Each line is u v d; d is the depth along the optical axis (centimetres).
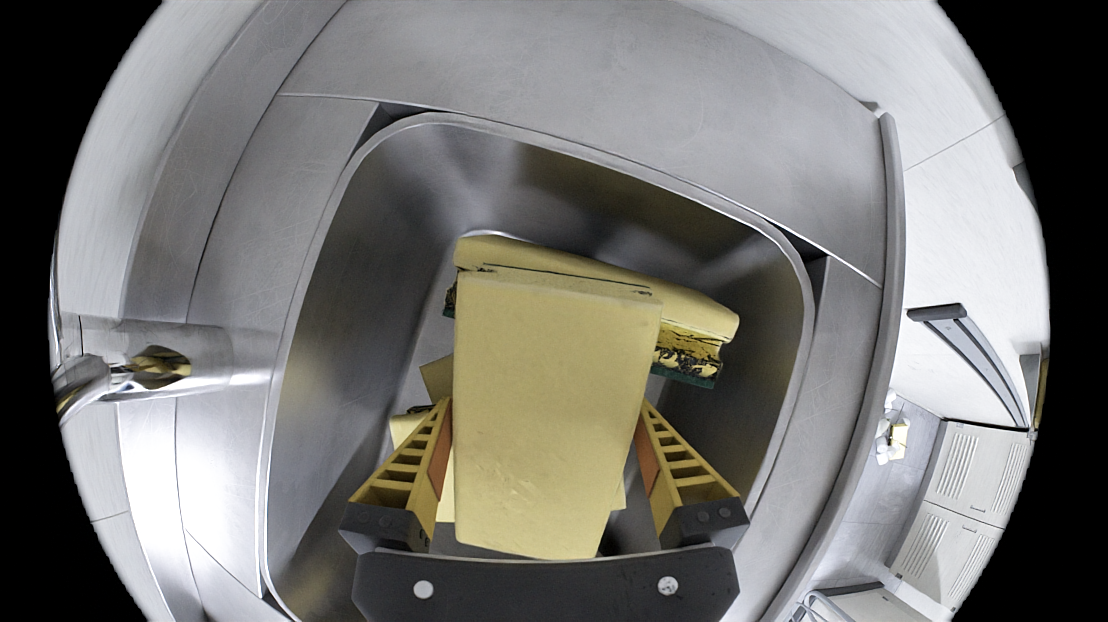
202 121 11.7
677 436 13.5
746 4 14.8
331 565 20.8
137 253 10.2
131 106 6.0
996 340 25.8
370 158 16.5
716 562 8.0
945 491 74.5
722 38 16.3
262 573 14.6
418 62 16.3
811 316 15.2
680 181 15.7
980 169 11.0
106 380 5.9
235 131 14.7
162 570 10.2
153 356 9.3
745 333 20.7
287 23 13.5
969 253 20.0
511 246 18.7
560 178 18.4
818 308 15.4
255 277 15.7
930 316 35.5
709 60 16.1
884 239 15.4
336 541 22.9
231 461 15.1
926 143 14.9
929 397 80.9
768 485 14.7
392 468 11.8
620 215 20.2
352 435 24.2
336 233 16.6
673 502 10.5
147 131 8.5
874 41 10.9
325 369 19.1
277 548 16.0
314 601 16.8
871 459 98.4
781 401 15.3
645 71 16.1
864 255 15.3
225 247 15.9
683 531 9.5
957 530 54.3
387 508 10.1
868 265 15.3
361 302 21.1
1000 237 13.4
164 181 10.7
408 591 7.3
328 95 16.4
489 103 16.0
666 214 18.1
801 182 15.6
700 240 19.3
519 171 19.1
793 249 15.4
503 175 20.2
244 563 14.6
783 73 16.1
